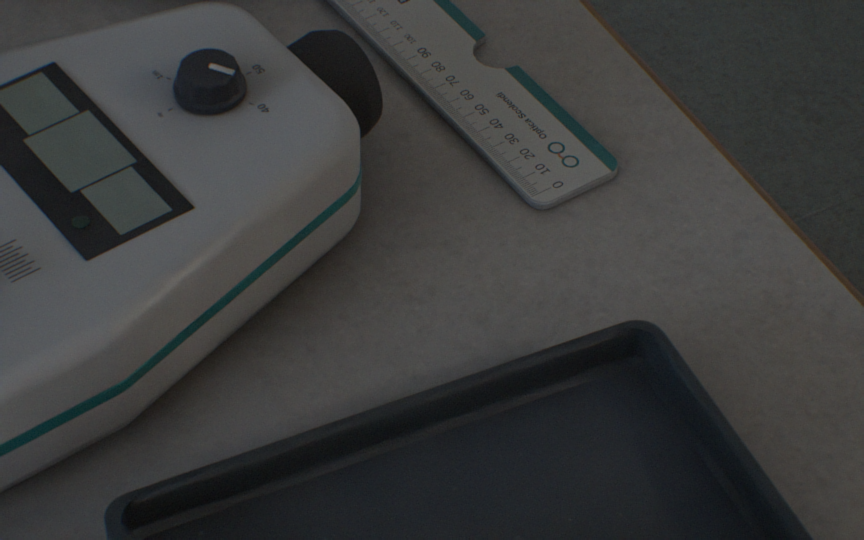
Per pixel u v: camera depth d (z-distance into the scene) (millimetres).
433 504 726
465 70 877
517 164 840
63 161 761
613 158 844
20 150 765
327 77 806
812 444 755
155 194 751
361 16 898
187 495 715
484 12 907
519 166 840
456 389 741
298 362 776
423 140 854
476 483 732
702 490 732
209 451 748
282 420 758
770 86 1993
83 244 734
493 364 777
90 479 739
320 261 809
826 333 790
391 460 738
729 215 829
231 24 813
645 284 804
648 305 797
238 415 759
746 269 810
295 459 727
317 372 773
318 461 732
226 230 743
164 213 745
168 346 739
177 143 769
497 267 809
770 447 753
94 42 805
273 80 793
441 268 808
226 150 767
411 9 902
